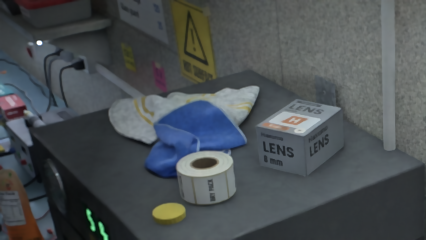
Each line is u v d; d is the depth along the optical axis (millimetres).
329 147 1345
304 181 1289
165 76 2141
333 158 1354
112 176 1316
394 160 1344
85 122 1496
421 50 1271
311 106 1361
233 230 1169
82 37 2345
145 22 2120
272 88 1617
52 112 2531
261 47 1676
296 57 1579
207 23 1834
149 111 1479
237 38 1746
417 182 1342
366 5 1344
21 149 2412
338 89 1499
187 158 1254
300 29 1532
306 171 1298
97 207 1279
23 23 2294
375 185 1285
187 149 1298
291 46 1579
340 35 1434
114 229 1244
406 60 1310
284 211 1212
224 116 1410
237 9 1702
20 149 2423
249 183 1287
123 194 1265
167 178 1306
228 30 1767
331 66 1491
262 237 1187
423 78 1291
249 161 1351
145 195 1261
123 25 2257
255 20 1657
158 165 1303
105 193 1269
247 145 1402
